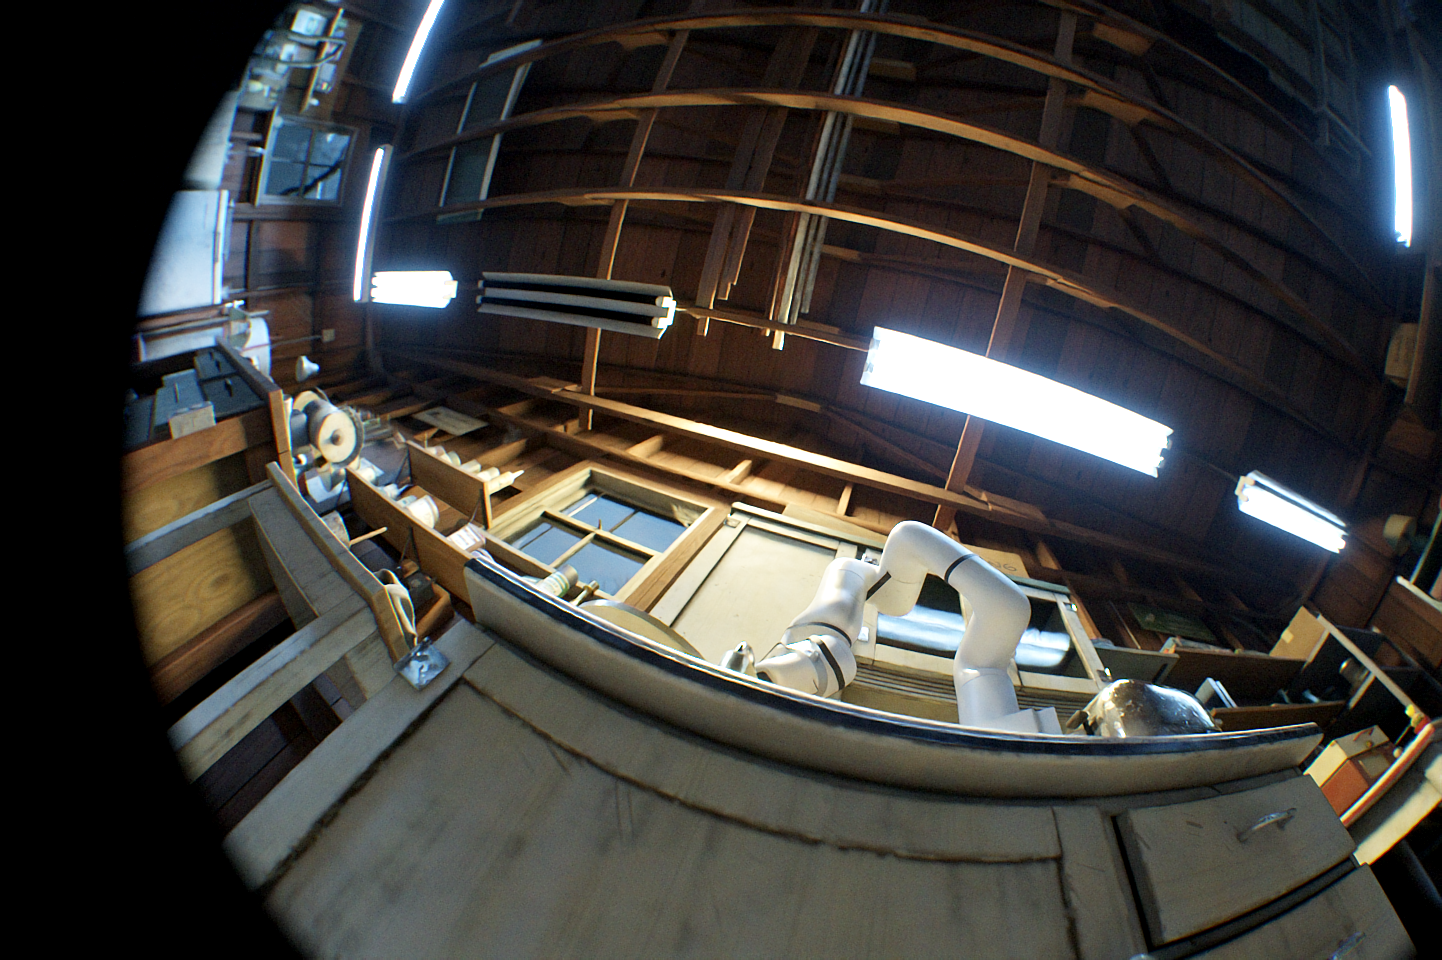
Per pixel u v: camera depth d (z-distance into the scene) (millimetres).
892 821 244
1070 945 145
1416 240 791
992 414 1476
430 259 2248
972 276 2950
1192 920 136
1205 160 1908
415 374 2500
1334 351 1702
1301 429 2047
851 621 588
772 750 292
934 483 3279
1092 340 2694
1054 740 295
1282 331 1983
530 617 281
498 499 1519
